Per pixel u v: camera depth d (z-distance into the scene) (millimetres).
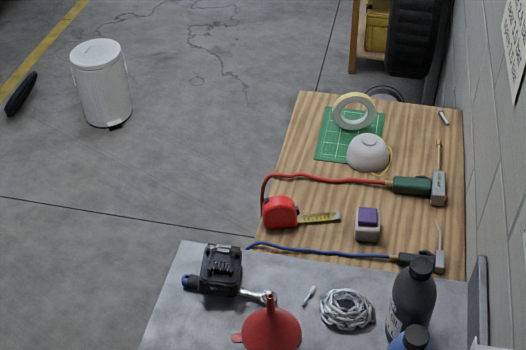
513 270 952
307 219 1507
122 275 2407
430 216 1514
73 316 2269
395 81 3308
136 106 3201
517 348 854
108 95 2945
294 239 1473
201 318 1200
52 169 2866
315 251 1435
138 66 3475
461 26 2111
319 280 1260
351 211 1533
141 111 3168
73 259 2469
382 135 1741
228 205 2671
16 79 3431
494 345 999
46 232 2578
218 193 2724
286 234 1485
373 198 1564
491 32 1455
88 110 3017
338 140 1725
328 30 3707
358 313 1154
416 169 1637
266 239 1475
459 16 2211
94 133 3050
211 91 3276
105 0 4090
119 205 2685
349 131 1752
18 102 3185
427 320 1067
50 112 3190
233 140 2981
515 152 1053
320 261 1296
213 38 3670
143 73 3422
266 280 1264
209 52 3557
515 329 883
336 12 3869
